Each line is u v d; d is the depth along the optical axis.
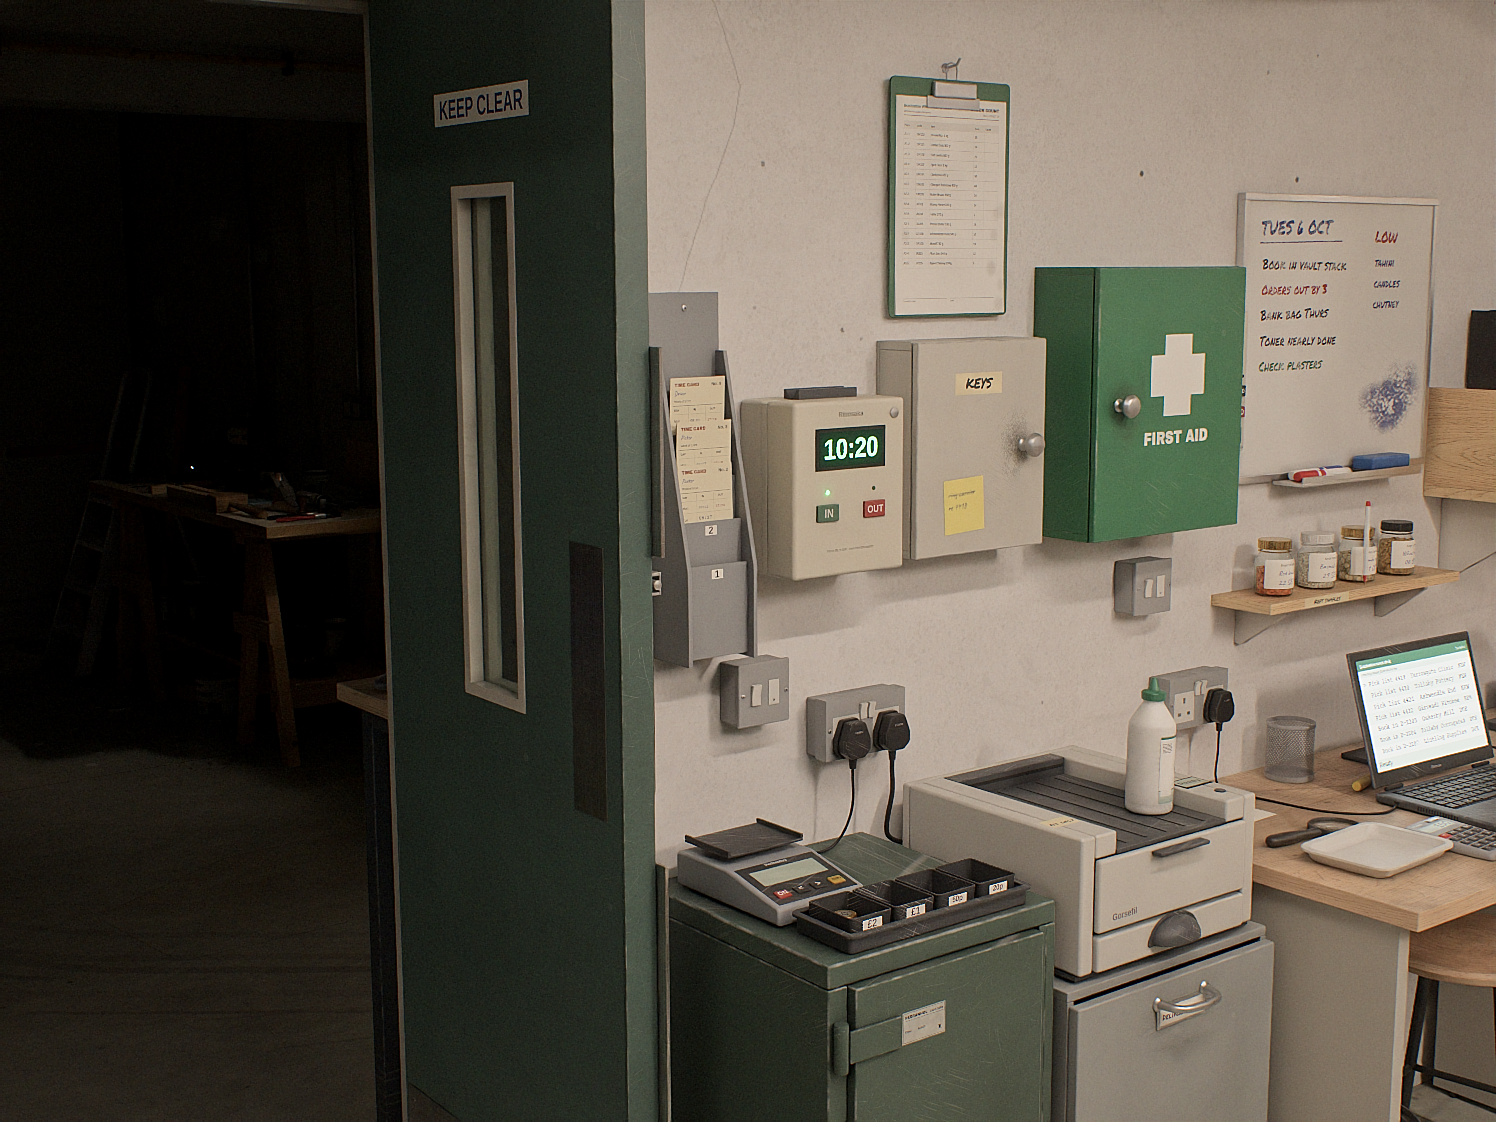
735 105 2.406
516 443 2.306
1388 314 3.303
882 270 2.592
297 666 6.377
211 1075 3.765
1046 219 2.774
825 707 2.566
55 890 4.896
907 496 2.581
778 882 2.346
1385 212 3.261
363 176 6.485
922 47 2.586
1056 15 2.735
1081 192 2.813
